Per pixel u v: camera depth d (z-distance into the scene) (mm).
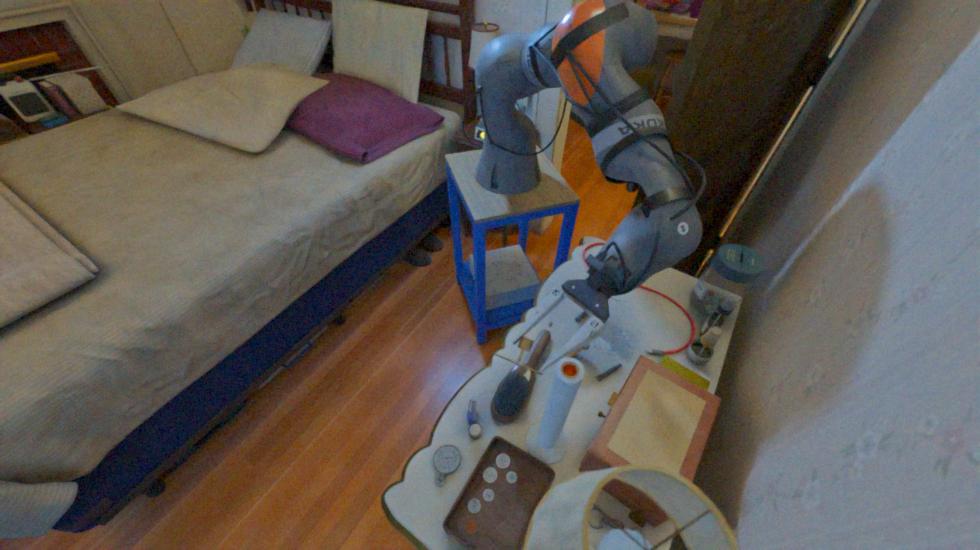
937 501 290
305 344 1540
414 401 1556
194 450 1405
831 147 889
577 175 2720
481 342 1727
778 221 1045
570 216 1319
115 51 2340
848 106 901
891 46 802
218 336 1188
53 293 1004
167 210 1314
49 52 2148
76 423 949
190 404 1210
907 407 355
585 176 2712
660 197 643
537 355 801
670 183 649
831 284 600
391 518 619
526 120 1187
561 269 997
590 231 2301
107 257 1155
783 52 991
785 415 560
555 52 708
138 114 1742
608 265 688
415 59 1779
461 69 1860
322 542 1228
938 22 641
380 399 1560
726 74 869
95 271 1071
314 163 1532
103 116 1784
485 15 1632
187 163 1521
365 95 1673
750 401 702
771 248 998
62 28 2178
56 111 2061
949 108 501
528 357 797
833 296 577
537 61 867
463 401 747
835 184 766
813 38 1060
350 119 1568
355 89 1700
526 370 775
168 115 1668
